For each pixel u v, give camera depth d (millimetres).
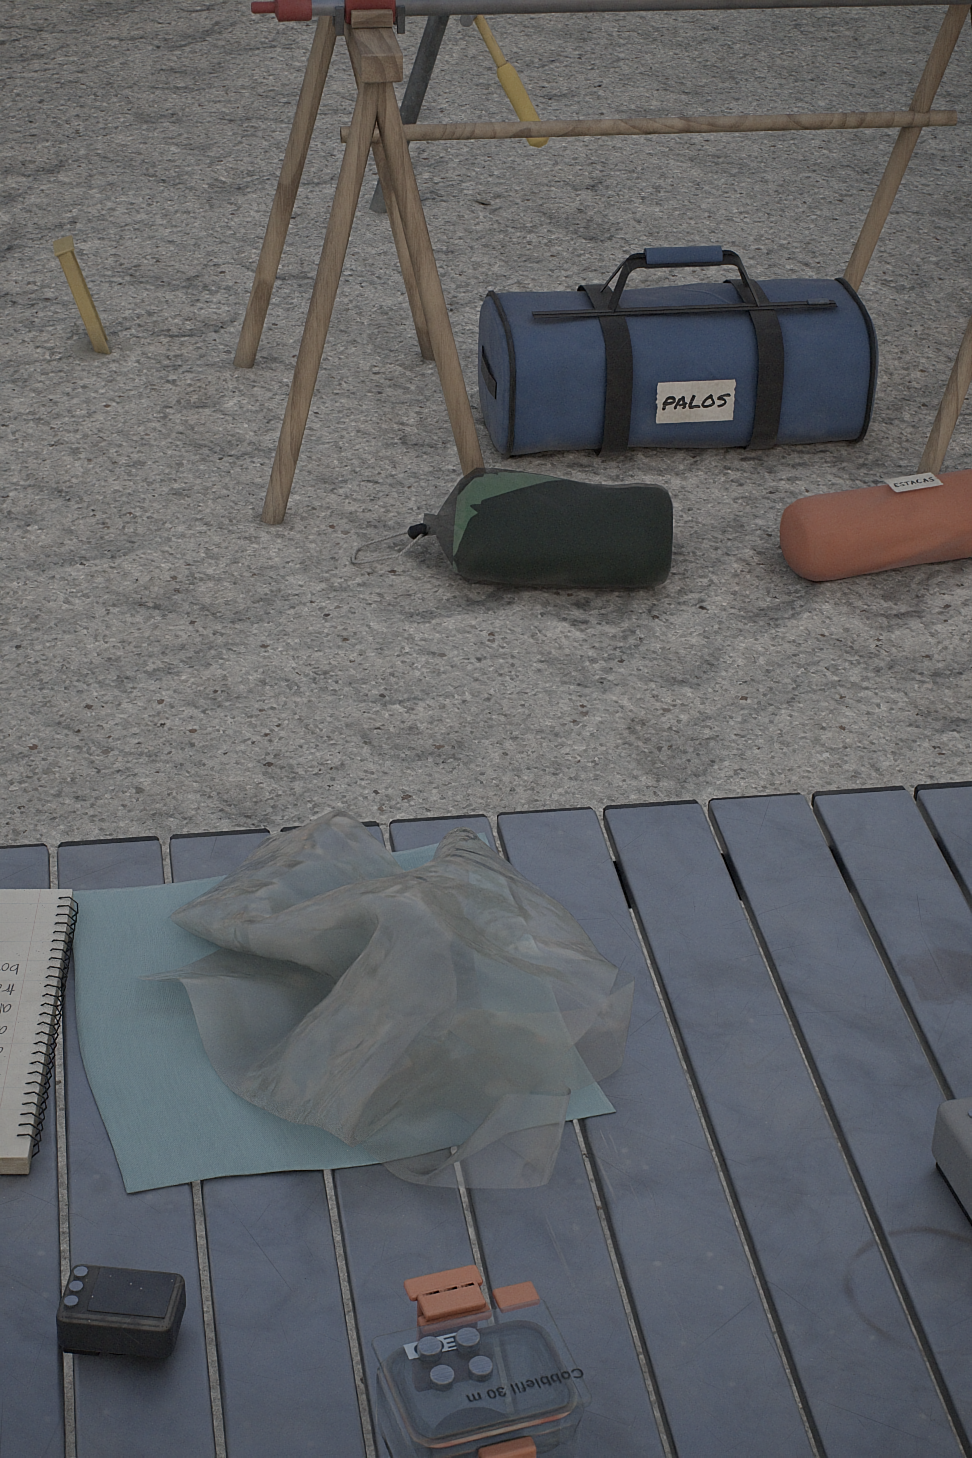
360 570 3244
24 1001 1291
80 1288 1104
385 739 2916
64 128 4560
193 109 4661
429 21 4049
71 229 4166
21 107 4645
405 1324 1129
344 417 3611
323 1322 1129
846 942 1370
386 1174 1209
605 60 4958
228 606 3159
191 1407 1086
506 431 3453
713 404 3461
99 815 2774
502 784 2846
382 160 3567
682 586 3230
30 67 4831
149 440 3534
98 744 2892
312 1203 1191
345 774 2854
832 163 4518
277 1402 1089
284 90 4762
